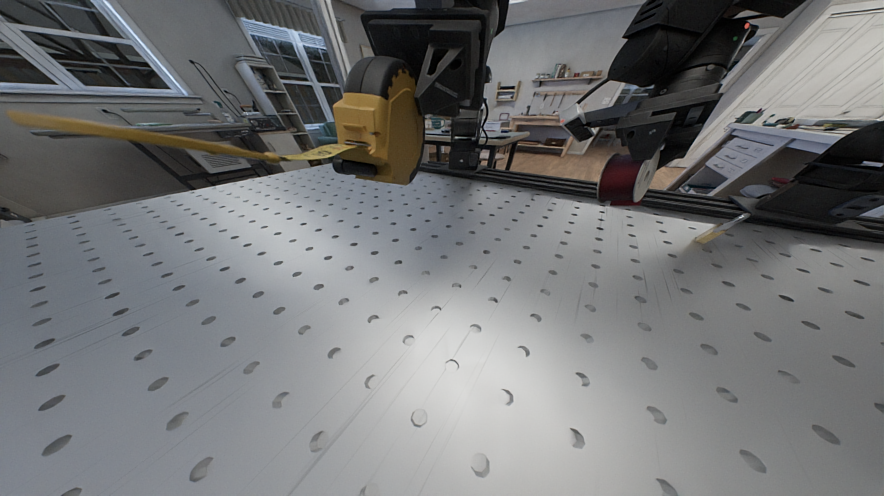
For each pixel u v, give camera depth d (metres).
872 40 2.151
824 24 2.202
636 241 0.336
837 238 0.343
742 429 0.140
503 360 0.178
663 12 0.177
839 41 2.229
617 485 0.119
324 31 0.589
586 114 0.288
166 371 0.170
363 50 3.324
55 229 0.369
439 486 0.119
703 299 0.234
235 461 0.127
